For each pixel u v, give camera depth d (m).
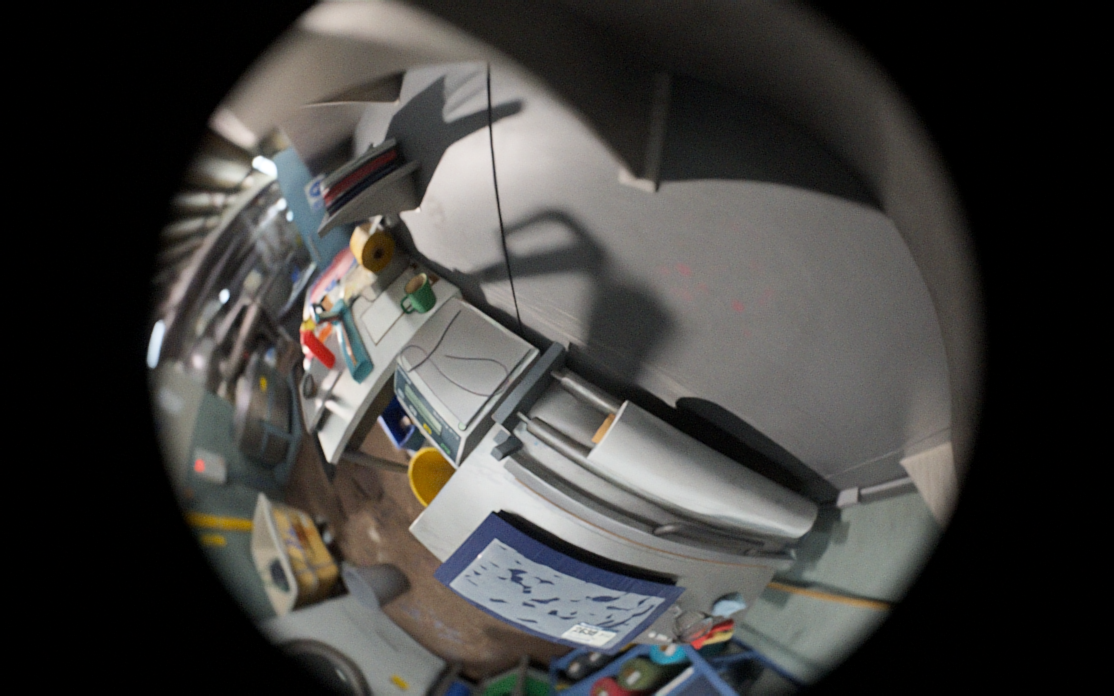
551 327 0.495
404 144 0.256
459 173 0.284
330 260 0.999
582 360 0.520
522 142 0.194
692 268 0.215
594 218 0.244
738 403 0.298
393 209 0.375
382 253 0.626
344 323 0.509
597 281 0.321
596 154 0.173
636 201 0.196
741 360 0.245
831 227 0.055
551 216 0.276
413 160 0.297
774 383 0.219
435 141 0.231
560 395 0.521
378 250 0.649
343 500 0.709
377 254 0.641
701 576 0.227
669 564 0.277
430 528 0.314
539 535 0.340
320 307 0.333
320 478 0.710
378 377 0.485
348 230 1.042
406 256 0.716
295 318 0.800
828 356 0.121
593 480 0.420
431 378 0.478
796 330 0.153
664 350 0.337
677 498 0.277
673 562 0.279
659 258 0.234
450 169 0.284
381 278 0.651
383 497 0.880
